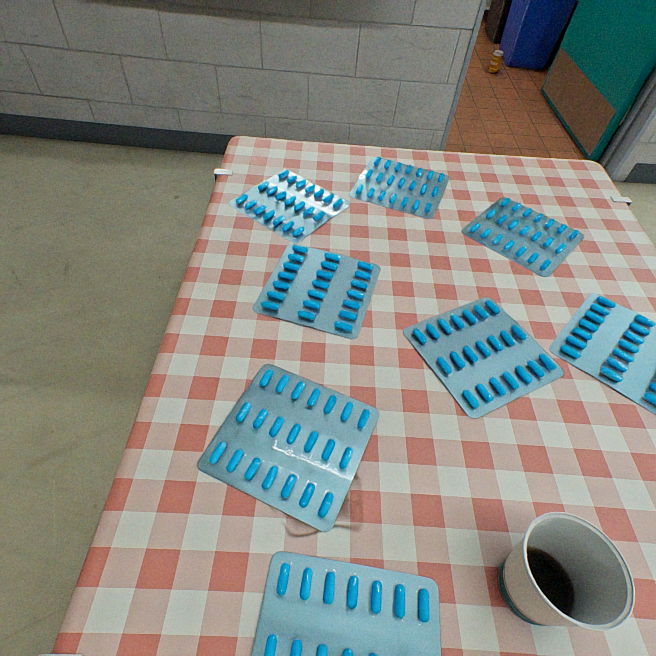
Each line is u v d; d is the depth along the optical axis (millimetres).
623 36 2191
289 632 388
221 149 2227
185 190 2033
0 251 1709
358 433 509
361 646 385
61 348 1449
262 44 1872
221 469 474
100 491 1174
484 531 452
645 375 588
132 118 2131
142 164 2140
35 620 999
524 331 622
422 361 582
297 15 1792
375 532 445
